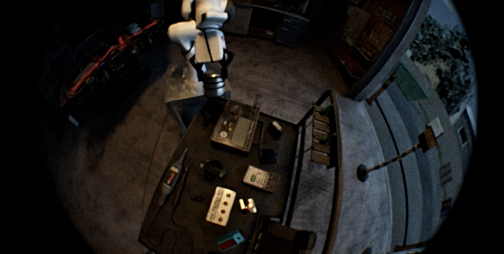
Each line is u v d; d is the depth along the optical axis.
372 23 1.763
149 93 1.512
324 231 0.897
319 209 1.072
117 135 1.032
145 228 0.226
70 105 0.309
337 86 2.558
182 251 0.221
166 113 1.412
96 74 0.487
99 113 1.058
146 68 1.508
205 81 0.407
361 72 2.136
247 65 2.283
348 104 2.274
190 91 0.765
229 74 2.047
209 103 0.641
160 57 2.005
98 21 1.561
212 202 0.358
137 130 1.172
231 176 0.459
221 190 0.392
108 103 1.021
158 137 1.214
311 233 0.157
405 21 0.871
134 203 0.697
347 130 1.852
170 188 0.350
